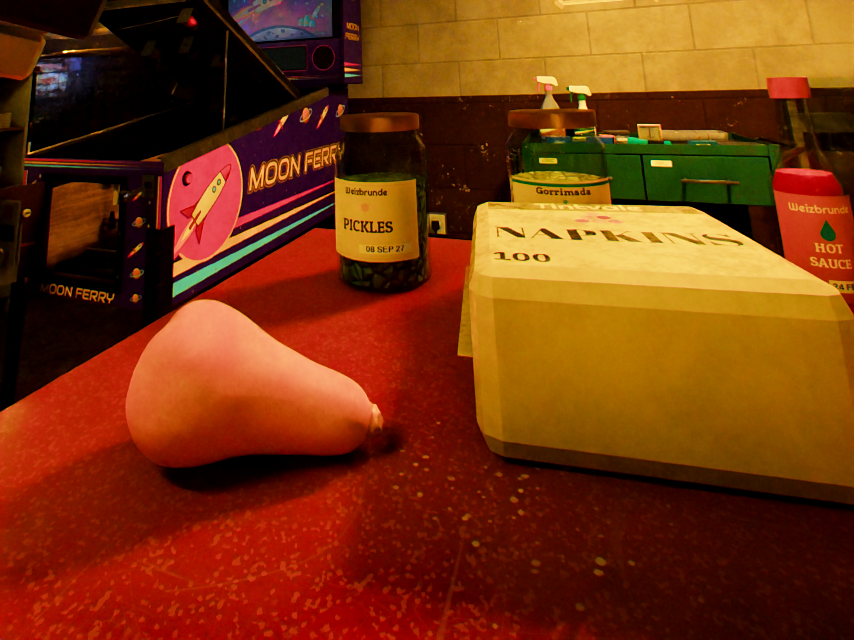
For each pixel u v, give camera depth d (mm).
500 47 2423
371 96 2630
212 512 210
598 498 212
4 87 2864
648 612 166
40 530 204
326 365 320
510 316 238
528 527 199
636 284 231
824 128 1877
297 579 180
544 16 2370
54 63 3615
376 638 160
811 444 204
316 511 209
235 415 224
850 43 1935
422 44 2571
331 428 233
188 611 170
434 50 2542
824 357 208
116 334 2315
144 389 223
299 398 235
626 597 171
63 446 253
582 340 230
